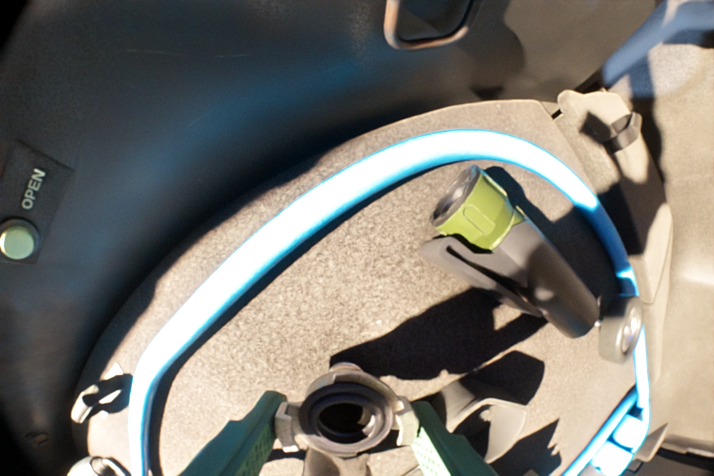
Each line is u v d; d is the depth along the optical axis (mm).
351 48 79
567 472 116
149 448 86
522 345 134
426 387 125
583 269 148
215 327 115
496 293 108
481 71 126
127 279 106
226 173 112
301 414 74
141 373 85
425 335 129
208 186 110
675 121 120
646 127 181
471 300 134
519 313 137
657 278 138
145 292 110
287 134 114
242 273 104
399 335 127
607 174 145
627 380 146
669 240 155
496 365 131
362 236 131
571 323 107
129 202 72
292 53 69
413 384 124
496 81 141
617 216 154
